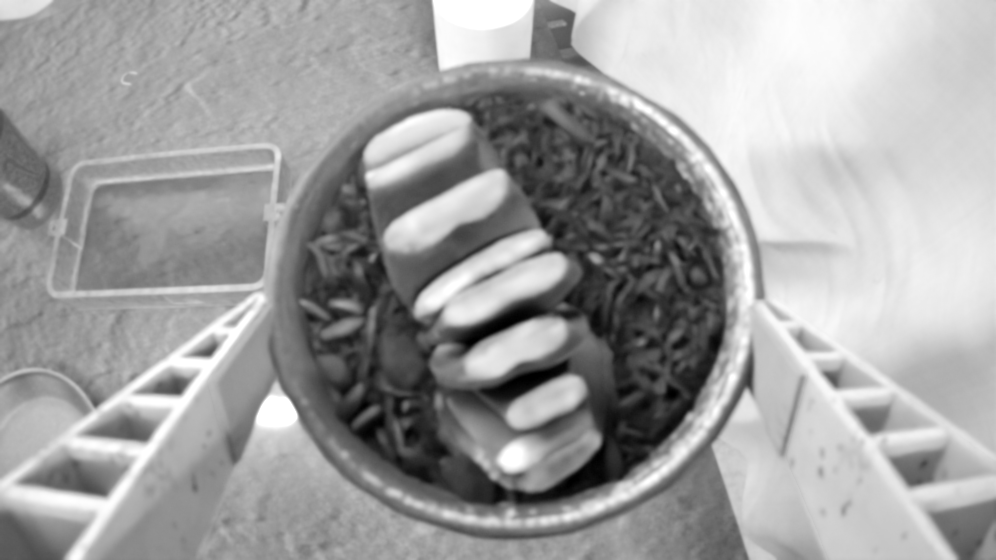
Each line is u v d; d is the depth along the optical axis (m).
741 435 0.413
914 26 0.182
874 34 0.204
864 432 0.082
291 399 0.120
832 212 0.278
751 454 0.430
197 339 0.111
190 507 0.089
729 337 0.125
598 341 0.130
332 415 0.123
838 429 0.087
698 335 0.128
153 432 0.093
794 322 0.115
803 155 0.270
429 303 0.120
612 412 0.125
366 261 0.131
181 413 0.089
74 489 0.081
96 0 0.588
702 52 0.368
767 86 0.293
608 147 0.141
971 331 0.188
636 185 0.137
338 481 0.432
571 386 0.105
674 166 0.138
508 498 0.119
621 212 0.137
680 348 0.128
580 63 1.098
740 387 0.118
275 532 0.417
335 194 0.141
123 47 0.564
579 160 0.140
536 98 0.145
